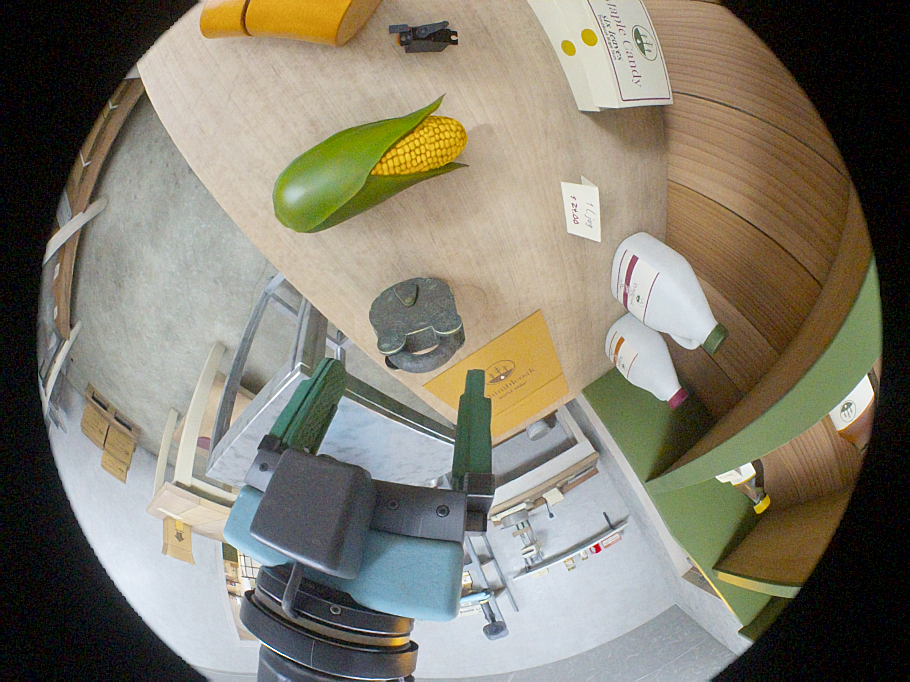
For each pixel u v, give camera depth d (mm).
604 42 84
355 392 359
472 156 189
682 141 184
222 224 726
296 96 109
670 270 243
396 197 195
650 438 430
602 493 1828
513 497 1694
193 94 55
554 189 231
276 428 111
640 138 204
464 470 102
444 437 519
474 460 105
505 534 1956
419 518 76
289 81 97
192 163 98
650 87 112
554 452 2254
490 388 421
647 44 77
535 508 1990
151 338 785
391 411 414
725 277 239
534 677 723
